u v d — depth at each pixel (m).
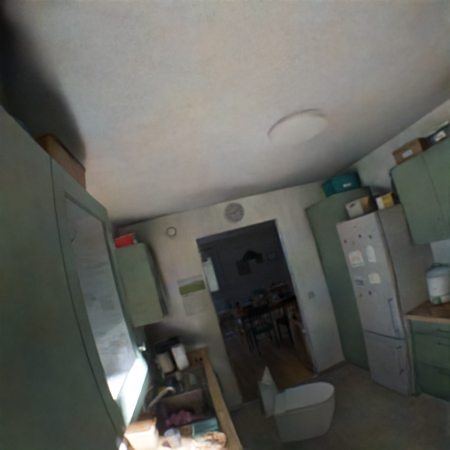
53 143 0.753
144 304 2.218
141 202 2.272
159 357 2.251
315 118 1.392
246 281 8.108
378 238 1.999
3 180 0.340
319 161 2.496
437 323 1.543
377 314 2.158
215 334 2.882
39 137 0.724
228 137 1.504
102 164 1.370
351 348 2.829
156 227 3.011
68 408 0.336
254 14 0.659
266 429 2.184
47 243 0.467
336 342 3.060
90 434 0.360
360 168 2.864
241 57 0.855
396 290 1.914
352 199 2.714
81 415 0.365
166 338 2.796
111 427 0.457
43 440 0.231
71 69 0.670
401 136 2.141
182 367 2.264
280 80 1.050
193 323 2.872
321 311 3.108
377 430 1.575
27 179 0.427
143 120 1.094
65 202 0.619
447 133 1.627
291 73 1.011
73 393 0.375
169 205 2.641
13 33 0.443
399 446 1.254
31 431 0.219
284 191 3.326
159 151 1.437
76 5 0.461
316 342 3.025
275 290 8.164
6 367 0.235
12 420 0.196
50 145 0.738
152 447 1.070
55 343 0.385
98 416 0.426
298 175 2.848
